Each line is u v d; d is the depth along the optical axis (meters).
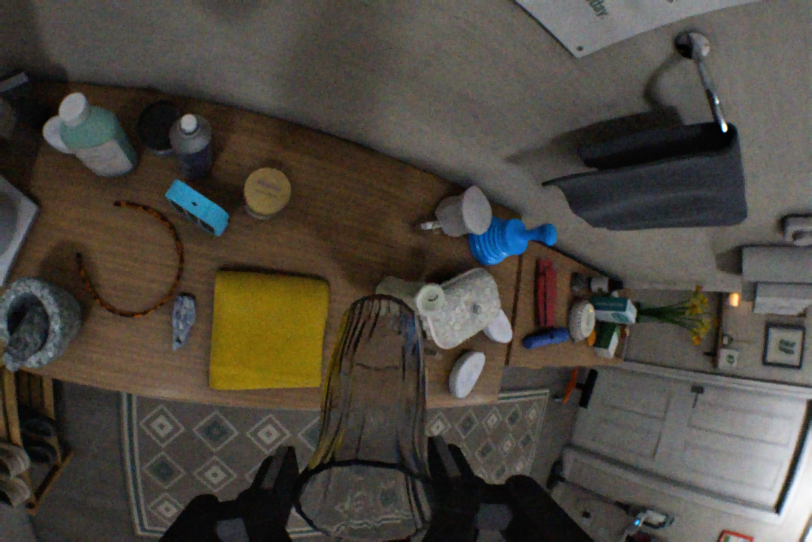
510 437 1.922
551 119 0.319
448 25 0.218
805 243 0.215
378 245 0.502
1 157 0.213
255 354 0.409
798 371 0.760
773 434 0.855
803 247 0.265
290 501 0.122
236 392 0.407
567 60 0.219
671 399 1.657
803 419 0.657
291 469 0.133
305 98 0.366
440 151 0.466
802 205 0.188
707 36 0.110
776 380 0.909
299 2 0.205
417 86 0.318
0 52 0.128
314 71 0.309
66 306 0.244
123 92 0.305
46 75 0.224
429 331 0.515
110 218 0.319
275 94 0.358
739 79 0.122
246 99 0.370
